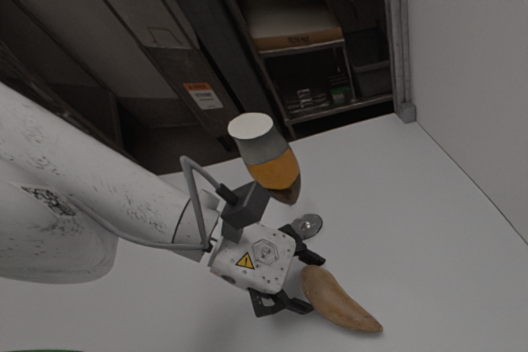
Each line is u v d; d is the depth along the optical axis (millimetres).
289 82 1966
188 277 457
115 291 448
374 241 466
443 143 559
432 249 457
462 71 401
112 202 219
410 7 479
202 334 411
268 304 427
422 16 453
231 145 2050
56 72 1903
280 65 2034
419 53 496
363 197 513
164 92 2002
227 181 560
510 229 473
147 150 2009
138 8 1665
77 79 1926
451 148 538
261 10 1687
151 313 430
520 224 452
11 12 1763
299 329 408
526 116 324
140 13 1650
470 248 456
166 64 1595
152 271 465
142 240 210
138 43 1527
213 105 1744
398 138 597
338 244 467
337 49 2066
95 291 448
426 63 485
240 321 417
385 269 443
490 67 348
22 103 201
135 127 2099
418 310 415
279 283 336
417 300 421
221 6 1514
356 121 2132
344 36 1901
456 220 482
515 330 400
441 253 453
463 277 435
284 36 1562
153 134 2083
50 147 201
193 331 414
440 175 535
